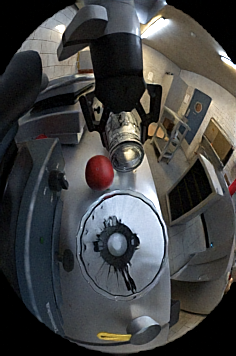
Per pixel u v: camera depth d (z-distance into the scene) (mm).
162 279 106
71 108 177
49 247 70
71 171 201
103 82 89
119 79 88
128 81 90
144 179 240
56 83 124
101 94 101
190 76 1424
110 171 158
